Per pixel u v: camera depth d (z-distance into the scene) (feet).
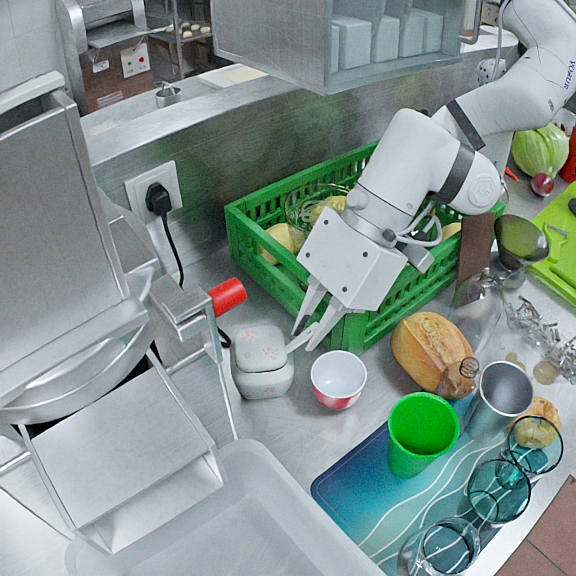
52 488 0.969
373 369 2.196
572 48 1.434
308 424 2.002
